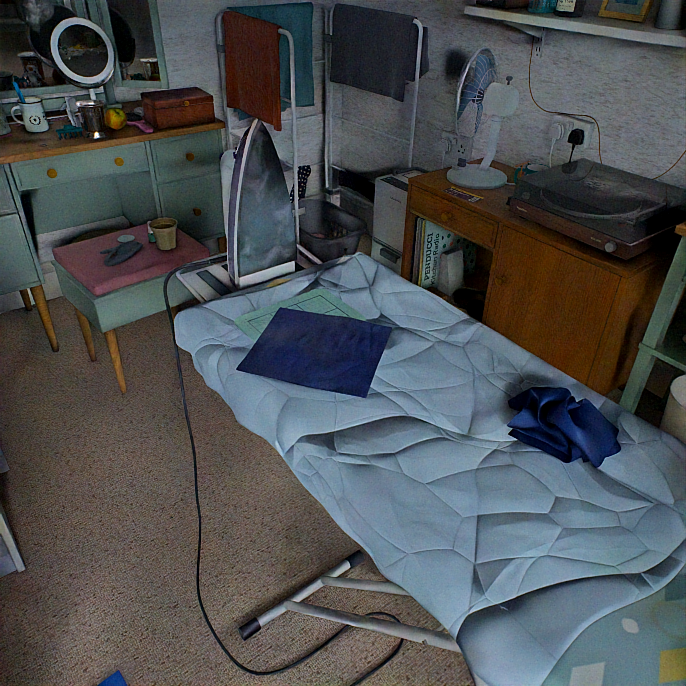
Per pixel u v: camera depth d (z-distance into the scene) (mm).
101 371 2271
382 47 2556
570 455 737
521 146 2352
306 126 3070
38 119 2099
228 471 1878
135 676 1380
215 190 2422
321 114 2998
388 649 1439
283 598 1537
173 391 2185
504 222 1964
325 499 718
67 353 2358
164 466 1891
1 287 2109
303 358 889
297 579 1581
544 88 2196
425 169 2808
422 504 675
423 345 926
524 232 1914
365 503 672
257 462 1911
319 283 1075
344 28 2681
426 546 622
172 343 2427
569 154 2202
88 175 2106
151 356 2353
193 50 2565
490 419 793
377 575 1595
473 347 922
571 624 566
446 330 961
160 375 2259
